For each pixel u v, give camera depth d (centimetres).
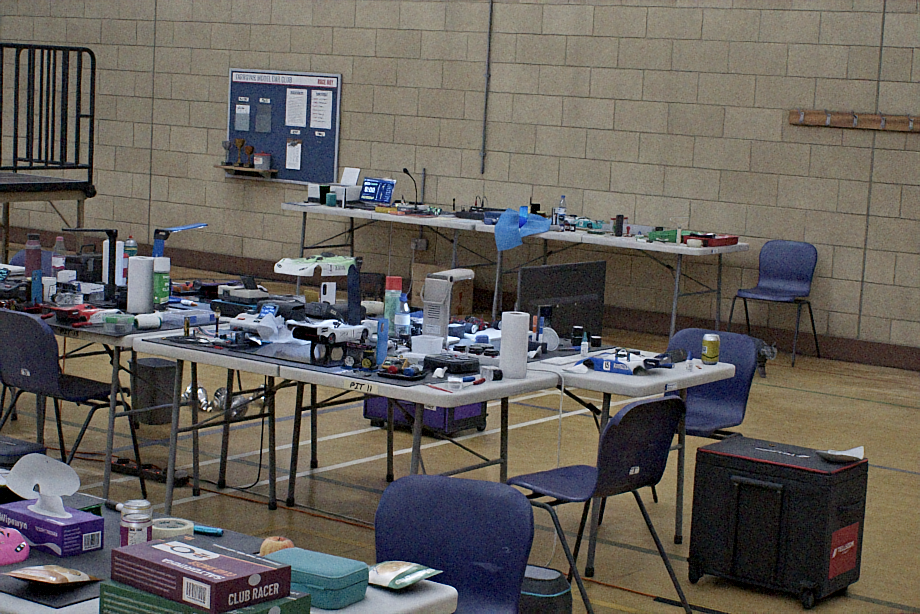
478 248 1418.9
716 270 1299.7
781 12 1255.7
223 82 1561.4
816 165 1249.1
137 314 755.2
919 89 1202.5
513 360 648.5
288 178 1524.6
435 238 1442.3
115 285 810.3
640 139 1327.8
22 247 1695.3
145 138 1620.6
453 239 1432.2
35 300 752.5
